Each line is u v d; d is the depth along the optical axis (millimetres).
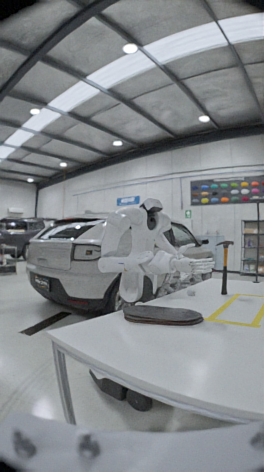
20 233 9372
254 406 335
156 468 151
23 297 3801
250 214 7052
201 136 7784
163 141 8985
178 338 735
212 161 7796
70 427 212
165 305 1153
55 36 2662
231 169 7392
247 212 7113
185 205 8463
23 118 6226
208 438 194
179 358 591
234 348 625
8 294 3876
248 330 757
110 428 1004
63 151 9588
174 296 1345
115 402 1277
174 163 8709
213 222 7833
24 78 4198
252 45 3114
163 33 3184
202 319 882
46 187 14100
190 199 8318
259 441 159
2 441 151
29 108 5704
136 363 565
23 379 1385
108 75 4724
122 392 1242
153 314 919
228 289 1499
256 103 5317
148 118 6901
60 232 3852
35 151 9081
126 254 2834
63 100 5699
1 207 12638
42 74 4230
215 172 7746
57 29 2714
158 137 8583
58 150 9393
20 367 1550
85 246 2577
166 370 526
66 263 2563
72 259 2567
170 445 189
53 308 3353
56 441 180
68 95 5485
